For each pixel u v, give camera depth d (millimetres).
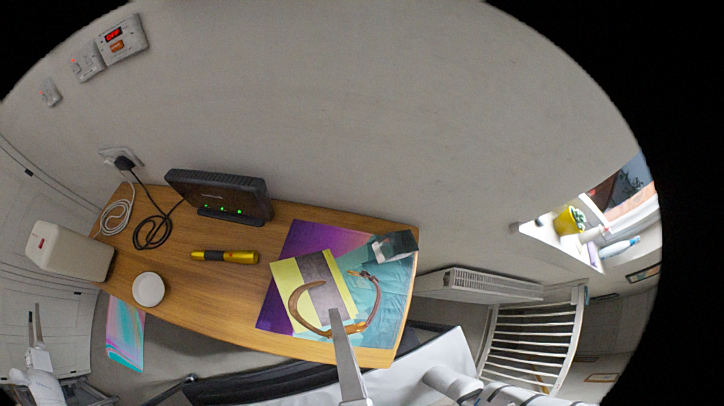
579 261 276
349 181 352
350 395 102
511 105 99
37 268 537
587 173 97
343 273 411
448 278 652
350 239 438
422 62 99
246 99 197
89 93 123
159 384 874
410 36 69
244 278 404
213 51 111
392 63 112
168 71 132
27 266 457
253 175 392
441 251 583
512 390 172
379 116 194
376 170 303
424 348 516
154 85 154
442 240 502
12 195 281
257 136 273
